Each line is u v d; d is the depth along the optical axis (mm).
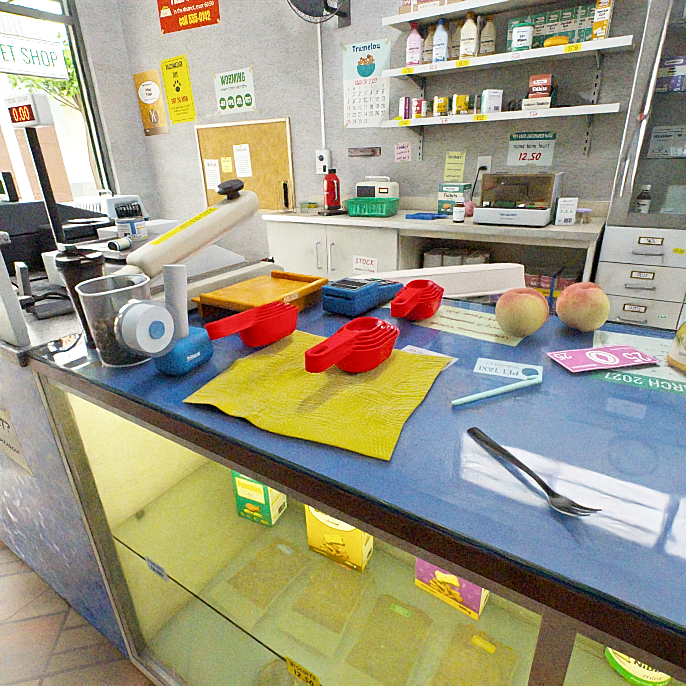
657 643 293
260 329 669
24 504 1098
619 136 1960
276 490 485
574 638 335
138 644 1014
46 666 1153
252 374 629
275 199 3107
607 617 307
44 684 1113
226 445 496
